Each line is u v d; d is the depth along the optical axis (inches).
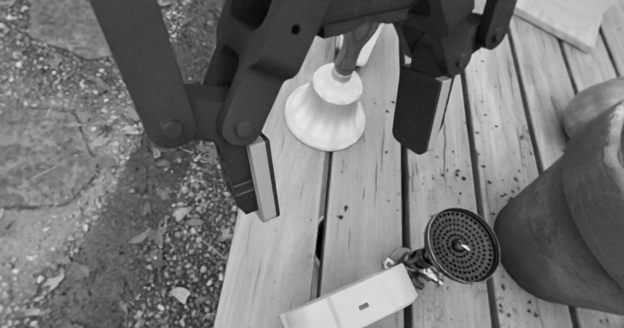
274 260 10.45
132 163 43.45
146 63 2.85
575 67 17.04
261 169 4.21
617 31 19.07
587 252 7.95
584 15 17.02
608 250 7.19
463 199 12.55
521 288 11.42
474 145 13.86
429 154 13.18
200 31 54.88
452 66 4.93
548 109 15.39
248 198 4.58
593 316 11.42
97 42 50.41
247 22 3.93
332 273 10.58
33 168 40.94
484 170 13.29
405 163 13.10
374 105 13.78
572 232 8.23
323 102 11.10
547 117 15.16
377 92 14.11
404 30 5.09
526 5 17.86
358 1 3.60
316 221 11.22
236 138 3.72
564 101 15.81
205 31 55.21
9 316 34.51
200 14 56.60
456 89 14.96
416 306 10.57
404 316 10.98
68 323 35.00
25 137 42.41
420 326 10.33
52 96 45.80
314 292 29.05
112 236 39.28
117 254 38.59
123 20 2.60
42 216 38.96
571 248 8.39
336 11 3.53
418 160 12.97
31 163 41.16
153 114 3.12
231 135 3.67
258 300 9.88
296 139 12.46
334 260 10.76
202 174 44.39
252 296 9.90
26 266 36.61
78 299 36.08
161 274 38.53
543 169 13.87
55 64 47.56
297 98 12.51
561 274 9.11
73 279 36.78
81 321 35.27
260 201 4.51
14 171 40.42
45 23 50.33
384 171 12.50
